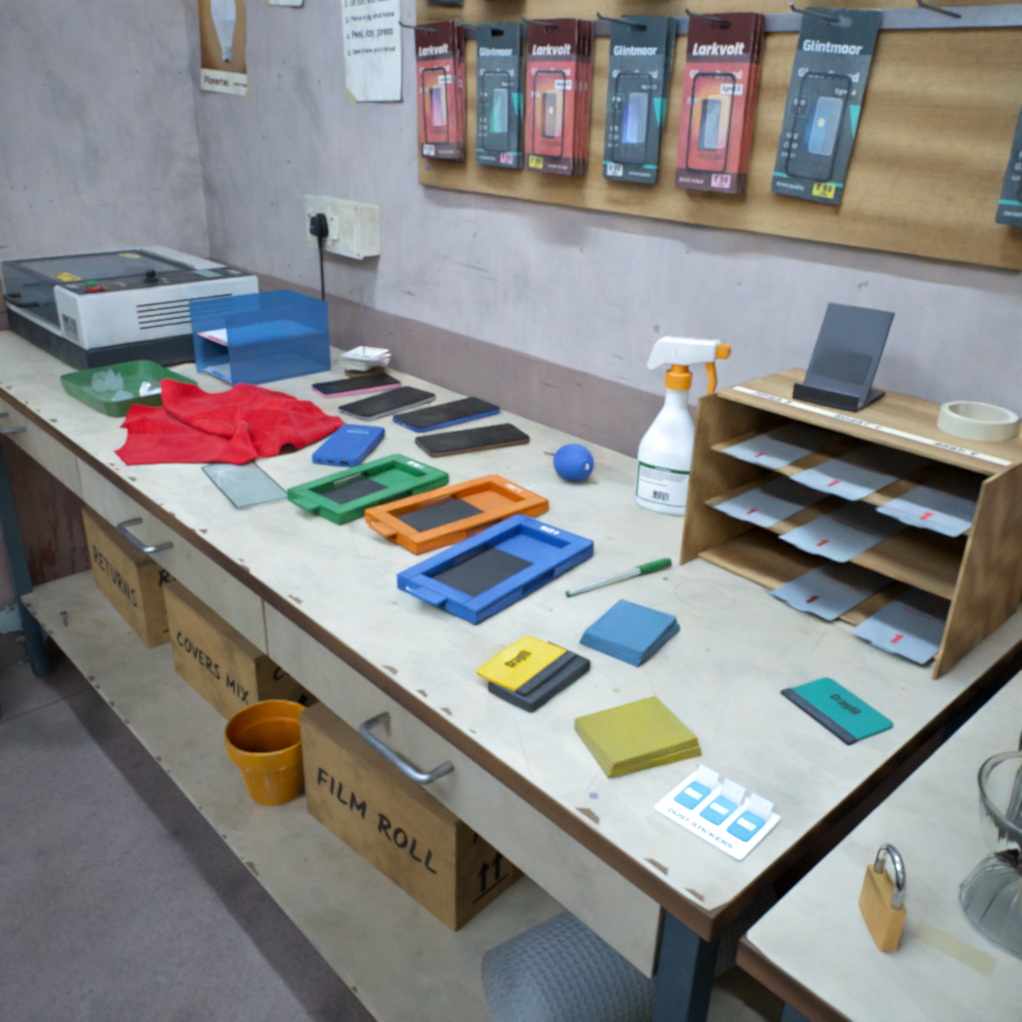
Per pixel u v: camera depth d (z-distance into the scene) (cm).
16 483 208.1
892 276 102.1
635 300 129.6
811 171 103.6
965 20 88.7
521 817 79.3
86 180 197.7
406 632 91.0
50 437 154.4
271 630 108.0
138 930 153.7
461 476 127.9
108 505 141.0
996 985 56.4
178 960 148.6
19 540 204.1
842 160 100.7
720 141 108.7
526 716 79.3
